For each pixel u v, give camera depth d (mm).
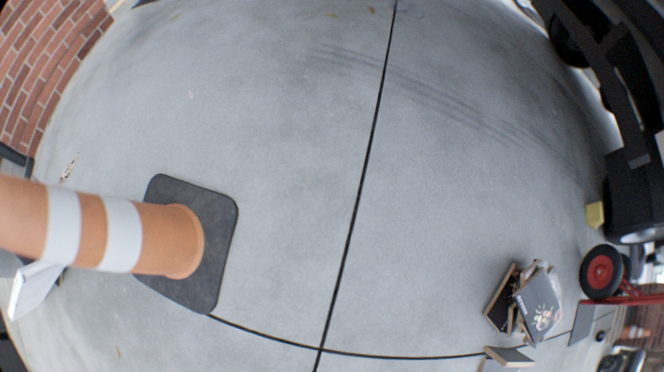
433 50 648
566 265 522
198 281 374
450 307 444
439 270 464
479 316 445
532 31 1023
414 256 465
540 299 323
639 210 277
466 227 498
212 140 471
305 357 383
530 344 336
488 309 429
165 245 282
